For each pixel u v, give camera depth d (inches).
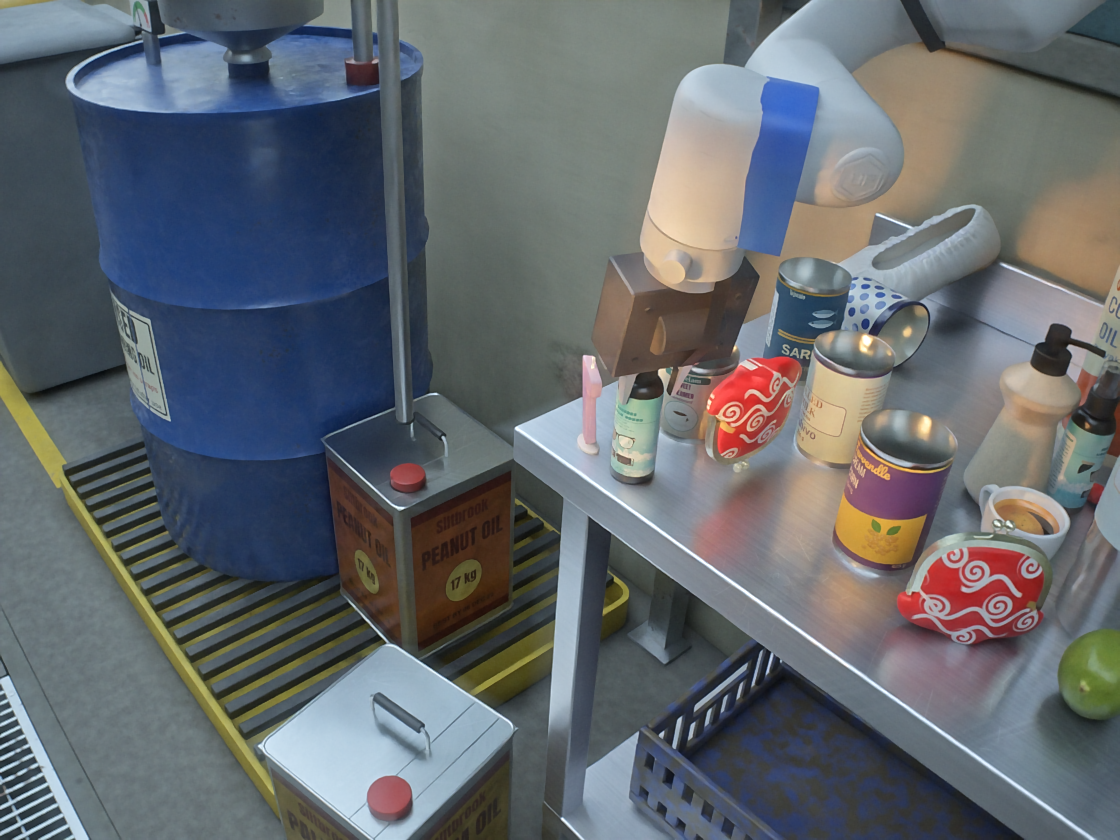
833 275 39.07
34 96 81.11
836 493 33.45
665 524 31.78
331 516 69.25
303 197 55.95
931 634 27.94
